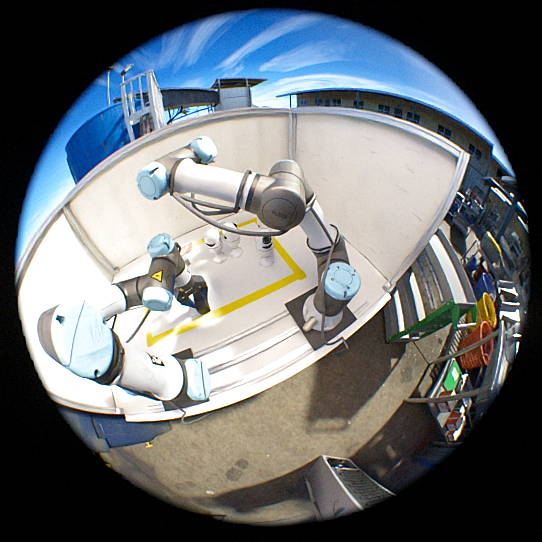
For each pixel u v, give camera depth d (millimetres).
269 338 456
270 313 509
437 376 647
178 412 286
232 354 424
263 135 616
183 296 408
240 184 187
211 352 426
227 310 518
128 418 204
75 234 324
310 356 416
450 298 423
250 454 532
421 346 896
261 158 713
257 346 423
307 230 343
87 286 382
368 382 828
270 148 687
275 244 710
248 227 799
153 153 424
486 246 730
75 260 317
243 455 522
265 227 629
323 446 550
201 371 246
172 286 263
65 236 245
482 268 957
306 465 444
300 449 555
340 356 994
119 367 81
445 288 473
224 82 3131
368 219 544
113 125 985
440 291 498
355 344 1037
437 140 143
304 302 500
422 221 333
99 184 330
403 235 423
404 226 406
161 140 405
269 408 788
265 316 503
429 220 308
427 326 617
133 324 464
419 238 367
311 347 414
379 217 494
